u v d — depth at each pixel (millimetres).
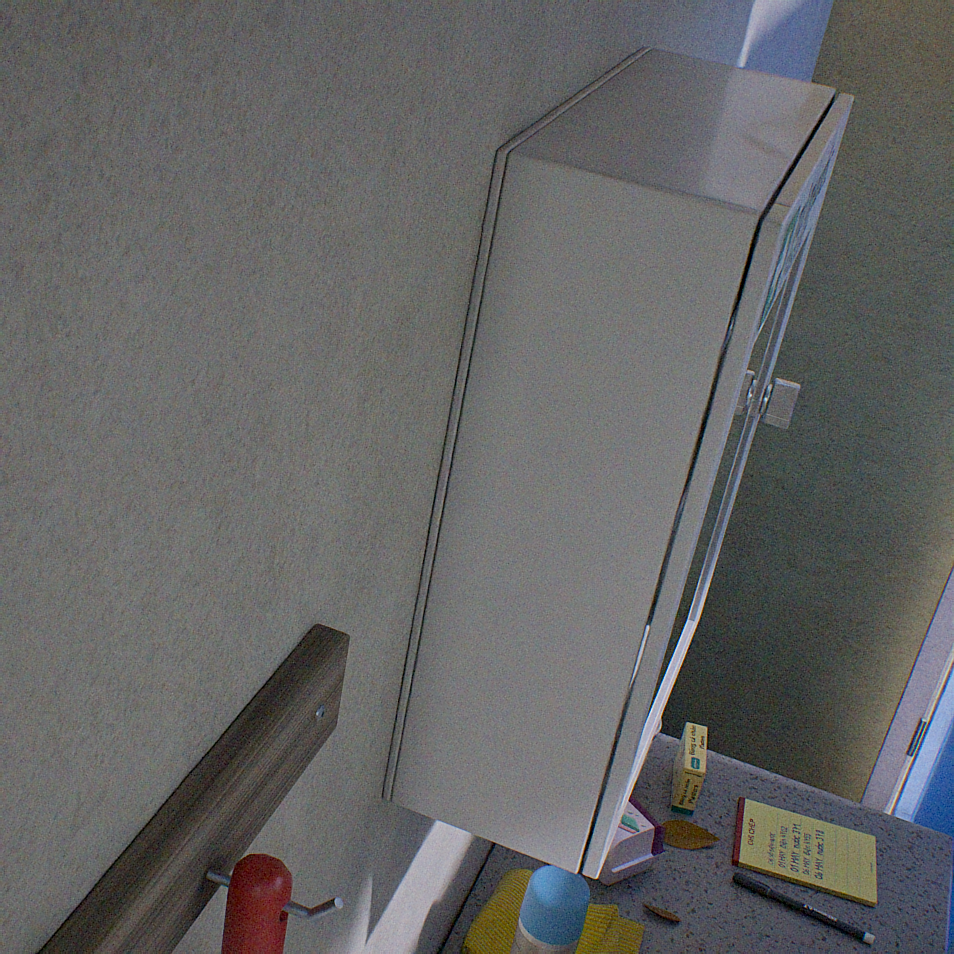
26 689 406
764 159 745
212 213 425
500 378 744
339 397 587
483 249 718
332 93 483
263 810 599
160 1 361
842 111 876
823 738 2893
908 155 2375
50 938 475
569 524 765
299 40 446
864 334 2525
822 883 1478
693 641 2914
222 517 506
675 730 3020
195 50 386
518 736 837
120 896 493
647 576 760
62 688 427
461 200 666
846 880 1487
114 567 436
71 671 429
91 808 475
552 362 729
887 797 2888
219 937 659
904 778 3090
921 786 2793
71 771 451
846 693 2831
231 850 574
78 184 351
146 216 388
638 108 804
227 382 474
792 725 2908
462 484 780
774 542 2756
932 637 2709
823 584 2753
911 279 2456
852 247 2471
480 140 666
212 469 484
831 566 2731
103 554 426
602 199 684
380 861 958
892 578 2694
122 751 485
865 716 2836
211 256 434
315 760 724
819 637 2803
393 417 669
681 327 696
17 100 317
